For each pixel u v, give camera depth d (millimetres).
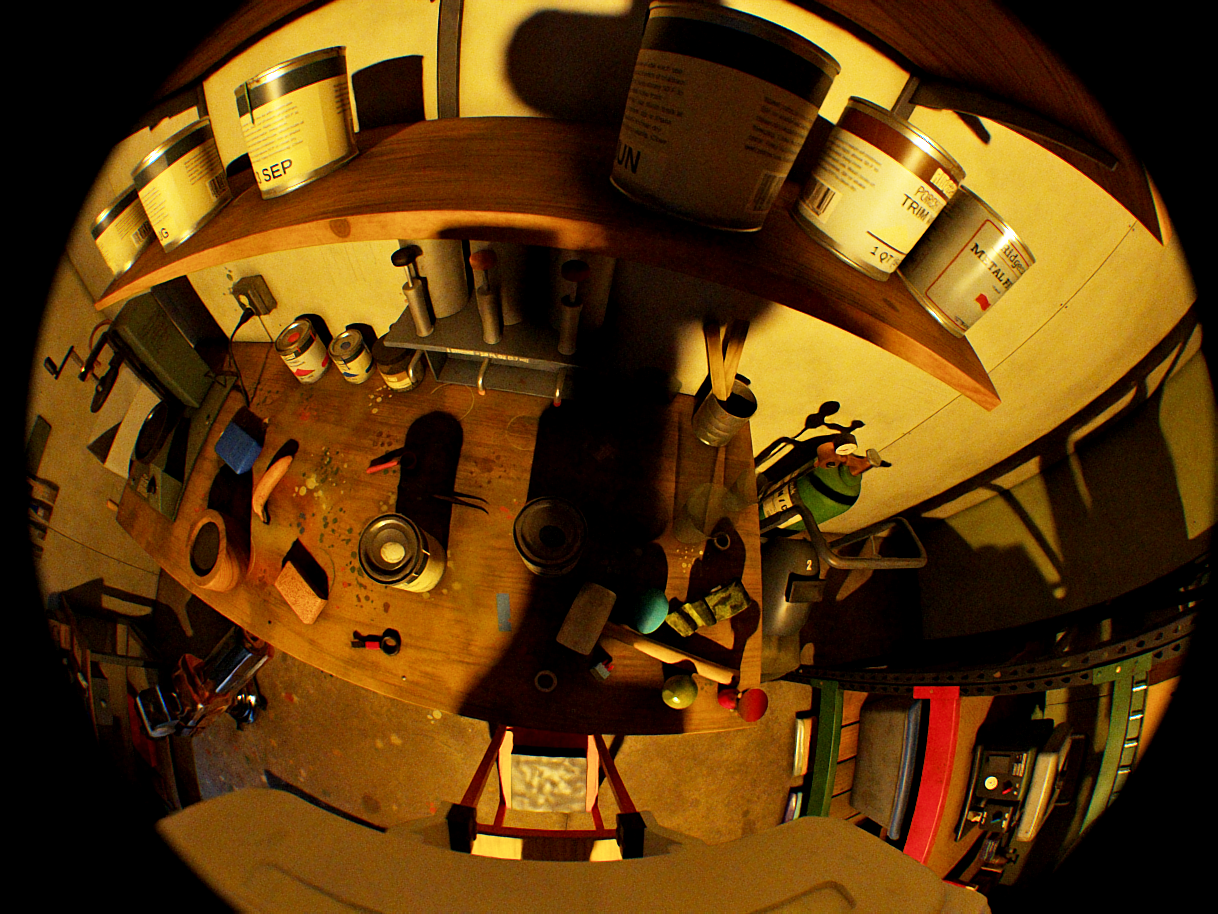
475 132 219
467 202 140
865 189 150
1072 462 666
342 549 484
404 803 769
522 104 266
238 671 589
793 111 95
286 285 475
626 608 553
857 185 153
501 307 458
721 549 627
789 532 956
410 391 652
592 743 984
